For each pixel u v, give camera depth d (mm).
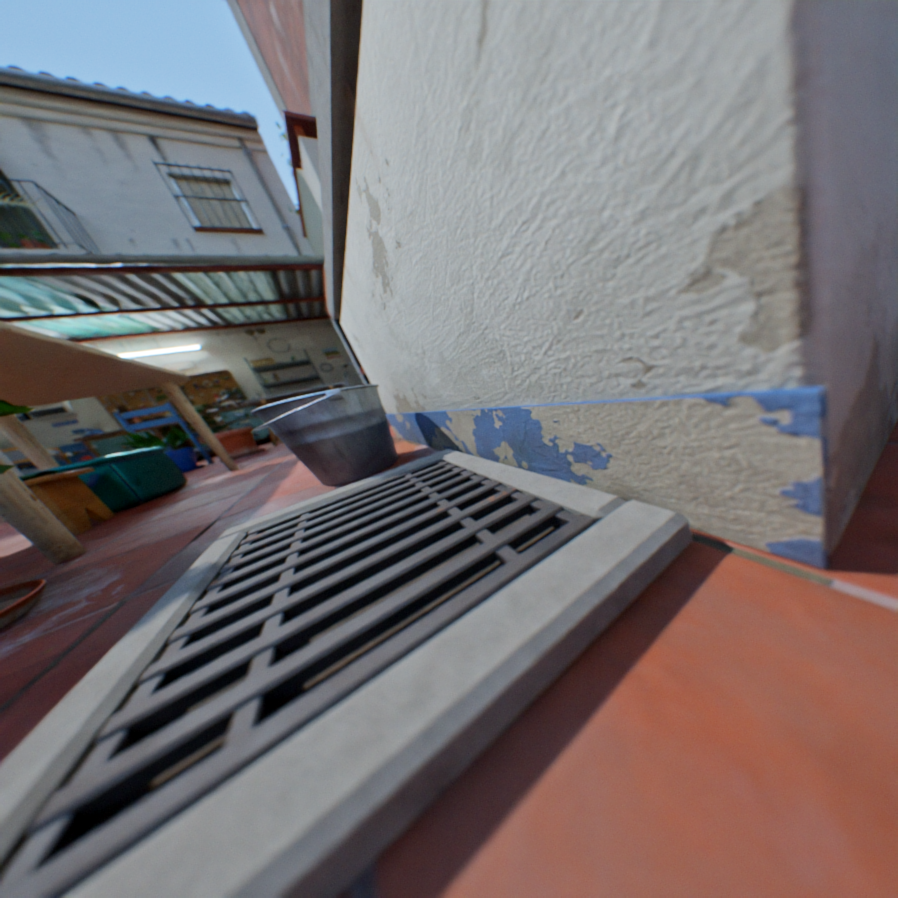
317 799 83
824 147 92
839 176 100
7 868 91
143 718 129
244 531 351
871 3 107
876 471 201
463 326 316
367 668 124
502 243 214
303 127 1747
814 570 140
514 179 181
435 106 205
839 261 109
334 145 345
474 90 175
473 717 97
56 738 124
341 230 506
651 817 80
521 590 142
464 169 210
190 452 2176
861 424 160
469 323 303
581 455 247
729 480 155
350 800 82
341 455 527
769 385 126
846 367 129
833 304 108
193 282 2609
